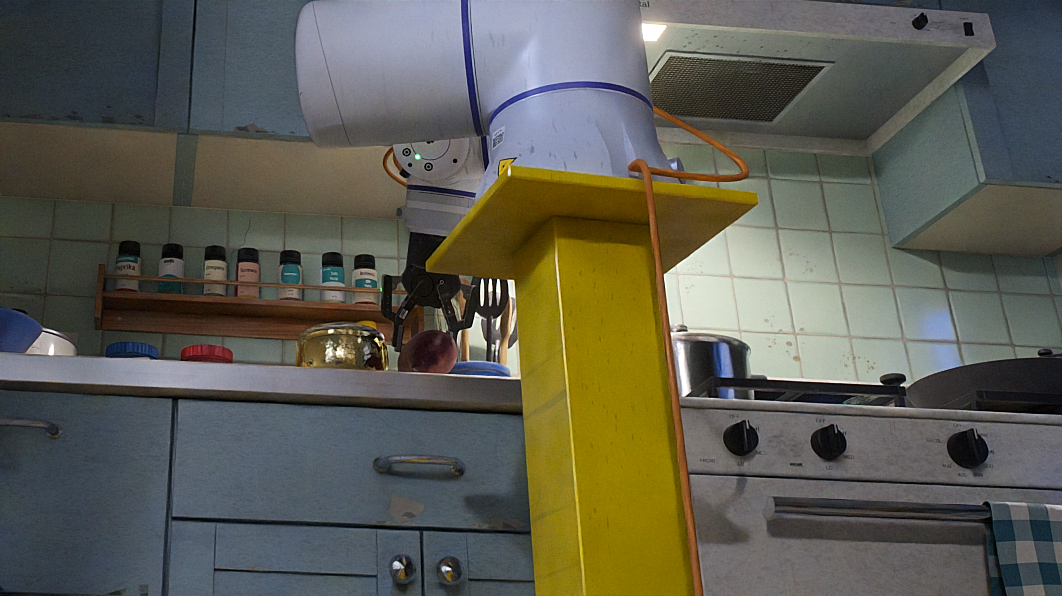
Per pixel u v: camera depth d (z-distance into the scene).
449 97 1.267
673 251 1.233
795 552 1.573
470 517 1.631
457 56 1.255
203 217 2.436
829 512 1.540
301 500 1.620
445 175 1.622
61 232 2.395
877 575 1.570
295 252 2.366
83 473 1.610
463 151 1.616
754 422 1.656
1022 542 1.539
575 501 1.049
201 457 1.633
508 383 1.685
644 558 1.037
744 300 2.466
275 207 2.435
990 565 1.555
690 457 1.627
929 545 1.593
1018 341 2.482
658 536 1.048
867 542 1.587
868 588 1.562
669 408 1.100
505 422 1.691
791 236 2.538
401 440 1.667
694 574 0.935
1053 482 1.658
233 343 2.330
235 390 1.646
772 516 1.570
